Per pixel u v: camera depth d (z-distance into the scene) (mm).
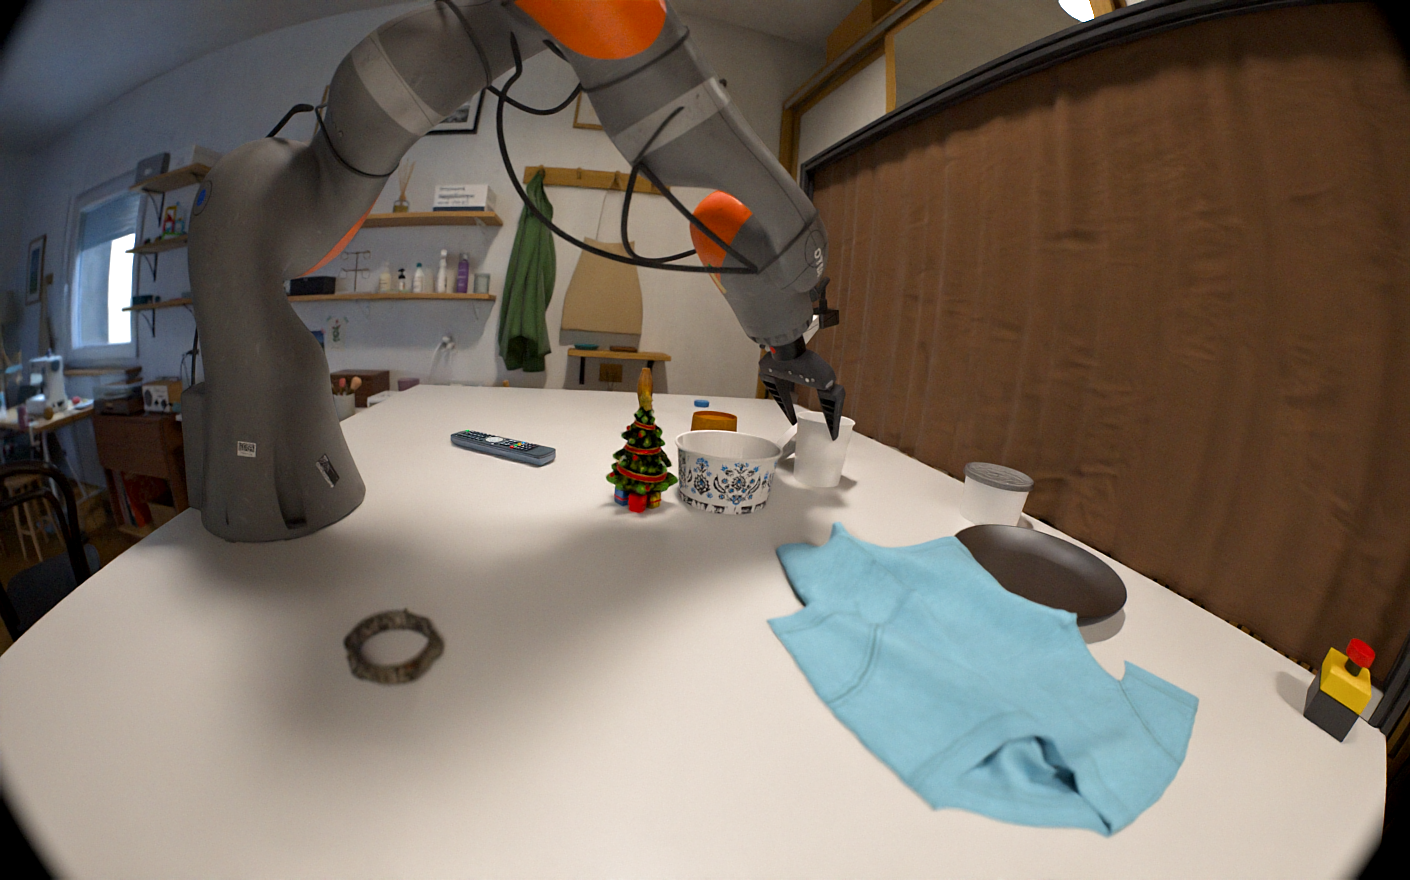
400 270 1507
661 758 211
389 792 142
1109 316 479
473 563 384
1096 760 157
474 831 139
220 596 218
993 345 722
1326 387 156
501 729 210
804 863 144
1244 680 164
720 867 143
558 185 1681
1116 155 414
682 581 409
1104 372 494
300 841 88
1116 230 446
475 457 675
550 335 1831
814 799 185
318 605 263
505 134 1565
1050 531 556
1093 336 518
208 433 291
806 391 1471
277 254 304
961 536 491
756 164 408
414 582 333
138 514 1014
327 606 266
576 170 1614
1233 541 275
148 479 1134
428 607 306
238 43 905
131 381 1092
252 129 1133
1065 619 298
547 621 323
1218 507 305
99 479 995
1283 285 201
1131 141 382
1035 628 309
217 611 201
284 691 172
